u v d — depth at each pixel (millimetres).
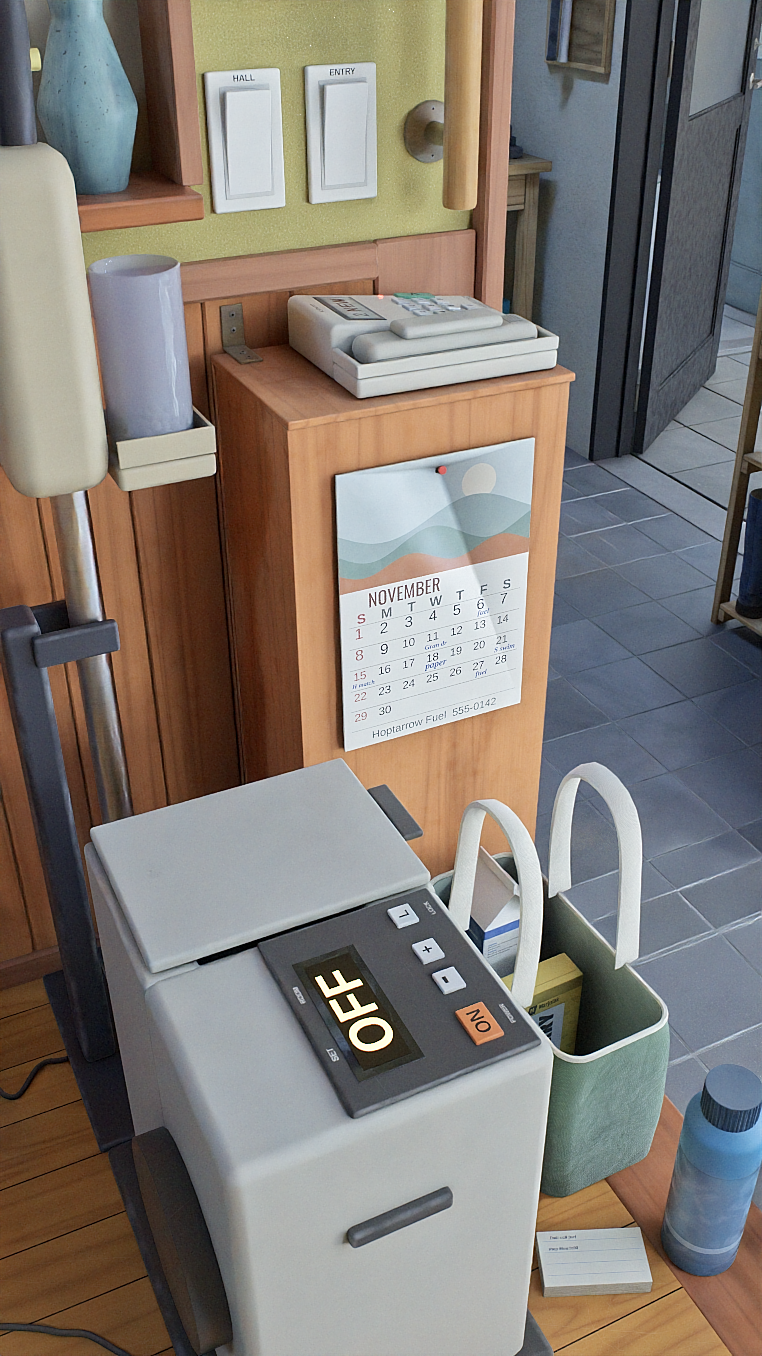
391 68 1139
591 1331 1100
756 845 2281
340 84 1107
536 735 1338
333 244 1194
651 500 3585
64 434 974
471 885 1223
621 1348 1086
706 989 1981
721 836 2304
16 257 894
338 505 1078
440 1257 917
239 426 1148
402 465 1087
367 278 1208
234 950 1046
